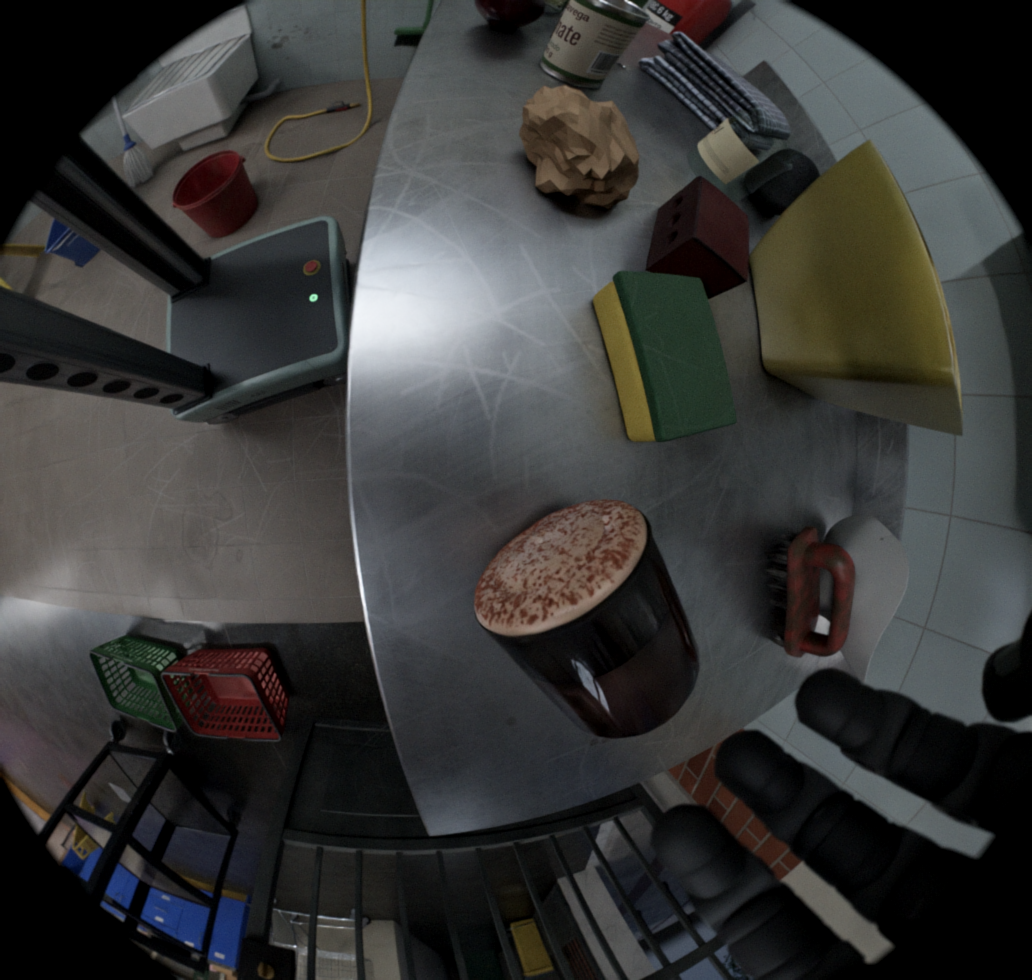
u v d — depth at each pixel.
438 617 0.178
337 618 1.005
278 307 0.597
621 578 0.106
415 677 0.179
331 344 0.658
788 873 0.284
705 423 0.165
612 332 0.166
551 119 0.101
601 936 0.331
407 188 0.132
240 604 0.895
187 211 0.432
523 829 0.686
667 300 0.148
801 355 0.172
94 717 0.611
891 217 0.059
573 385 0.179
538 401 0.175
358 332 0.144
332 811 0.618
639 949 0.909
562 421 0.181
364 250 0.135
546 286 0.166
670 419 0.158
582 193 0.153
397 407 0.156
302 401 0.877
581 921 1.275
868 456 0.286
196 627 0.845
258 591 0.912
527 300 0.164
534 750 0.214
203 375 0.551
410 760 0.187
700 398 0.162
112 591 0.689
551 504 0.186
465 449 0.169
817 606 0.249
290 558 0.935
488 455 0.172
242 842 0.952
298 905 1.121
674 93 0.153
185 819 0.669
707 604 0.237
